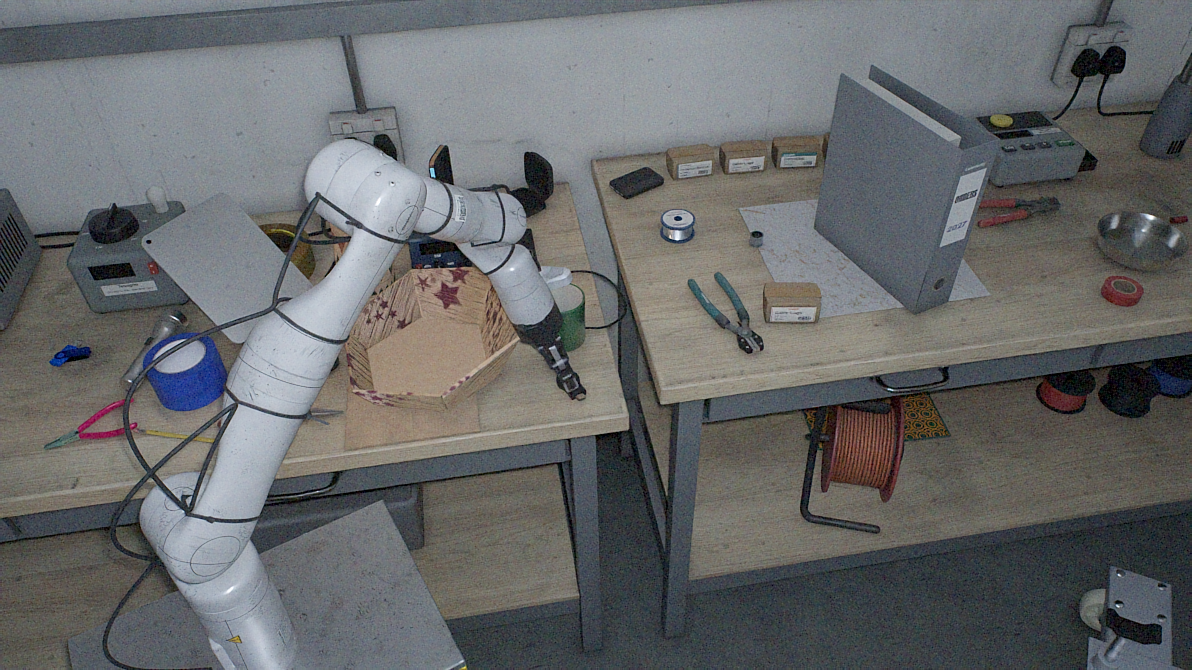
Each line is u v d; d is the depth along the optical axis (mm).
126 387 1470
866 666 2001
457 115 1789
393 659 1174
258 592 1065
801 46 1818
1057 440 2160
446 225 1064
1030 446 2148
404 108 1759
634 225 1722
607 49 1750
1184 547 2219
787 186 1816
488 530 1989
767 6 1747
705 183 1828
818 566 1974
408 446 1386
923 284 1469
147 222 1612
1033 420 2209
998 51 1905
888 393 1590
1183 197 1768
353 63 1660
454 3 1608
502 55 1721
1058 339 1483
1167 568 2176
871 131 1465
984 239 1675
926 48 1870
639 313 1532
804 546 1948
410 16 1610
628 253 1657
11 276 1622
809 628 2071
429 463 1504
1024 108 2017
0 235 1602
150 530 959
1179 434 2169
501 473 2108
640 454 2166
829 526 1985
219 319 1540
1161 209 1739
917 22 1826
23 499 1319
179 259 1546
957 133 1391
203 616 1045
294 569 1277
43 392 1480
